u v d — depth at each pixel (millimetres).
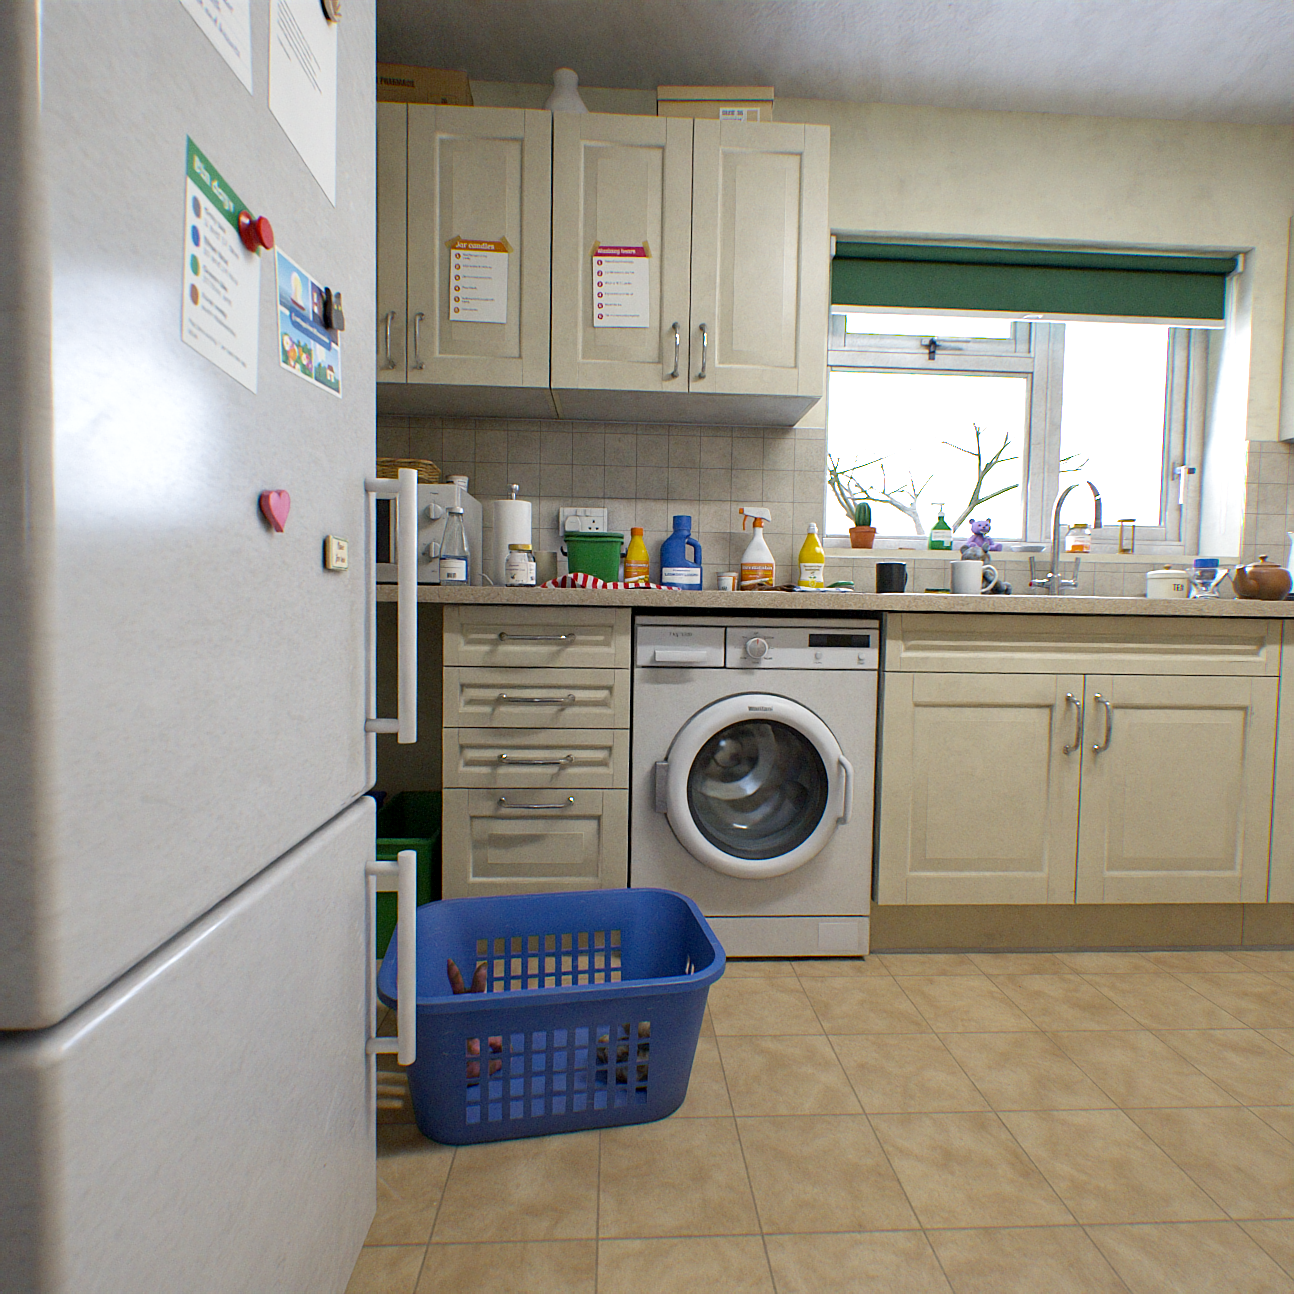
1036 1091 1293
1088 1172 1107
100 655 427
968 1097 1274
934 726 1722
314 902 742
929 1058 1383
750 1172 1095
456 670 1656
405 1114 1208
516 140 1867
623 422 2215
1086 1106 1255
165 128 481
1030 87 2146
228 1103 579
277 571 650
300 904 709
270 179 627
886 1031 1470
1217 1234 999
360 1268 927
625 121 1873
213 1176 559
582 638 1669
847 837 1741
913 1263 947
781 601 1648
